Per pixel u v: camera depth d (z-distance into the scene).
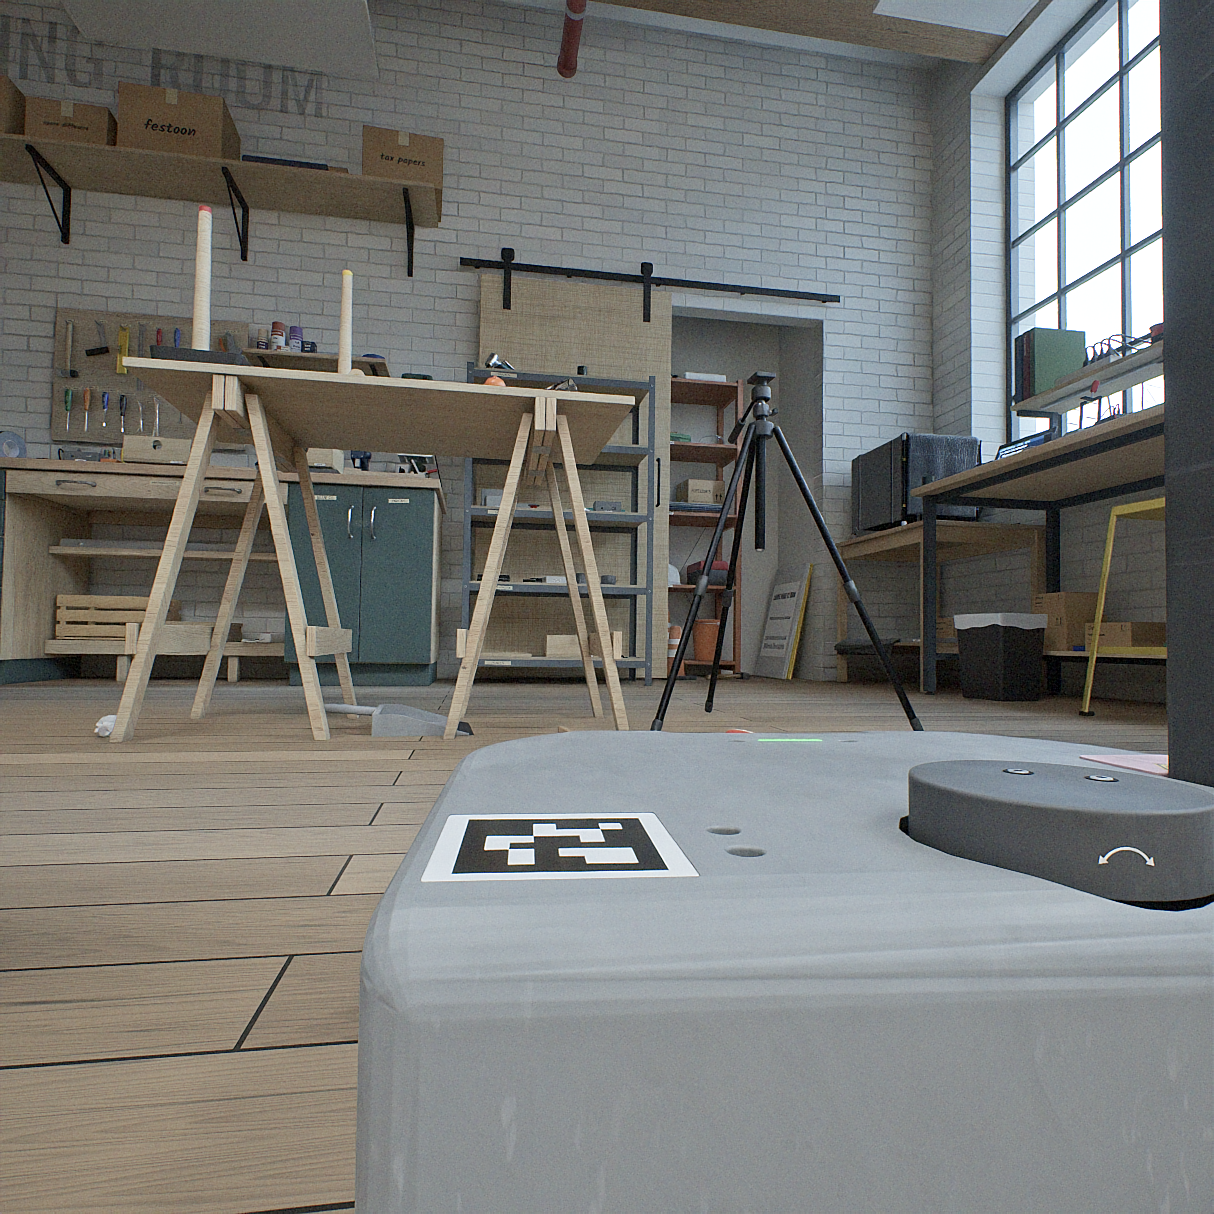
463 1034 0.134
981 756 0.341
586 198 4.076
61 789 0.993
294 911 0.566
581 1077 0.136
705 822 0.208
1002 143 4.133
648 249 4.127
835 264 4.318
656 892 0.153
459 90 3.976
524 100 4.035
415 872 0.161
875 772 0.294
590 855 0.175
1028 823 0.168
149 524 3.588
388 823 0.838
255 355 3.551
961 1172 0.144
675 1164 0.138
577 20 3.504
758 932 0.146
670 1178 0.138
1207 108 0.282
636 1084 0.137
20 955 0.481
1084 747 0.377
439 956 0.138
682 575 4.771
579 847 0.182
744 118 4.251
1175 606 0.292
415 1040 0.133
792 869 0.166
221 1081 0.349
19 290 3.581
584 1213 0.136
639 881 0.157
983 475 2.832
